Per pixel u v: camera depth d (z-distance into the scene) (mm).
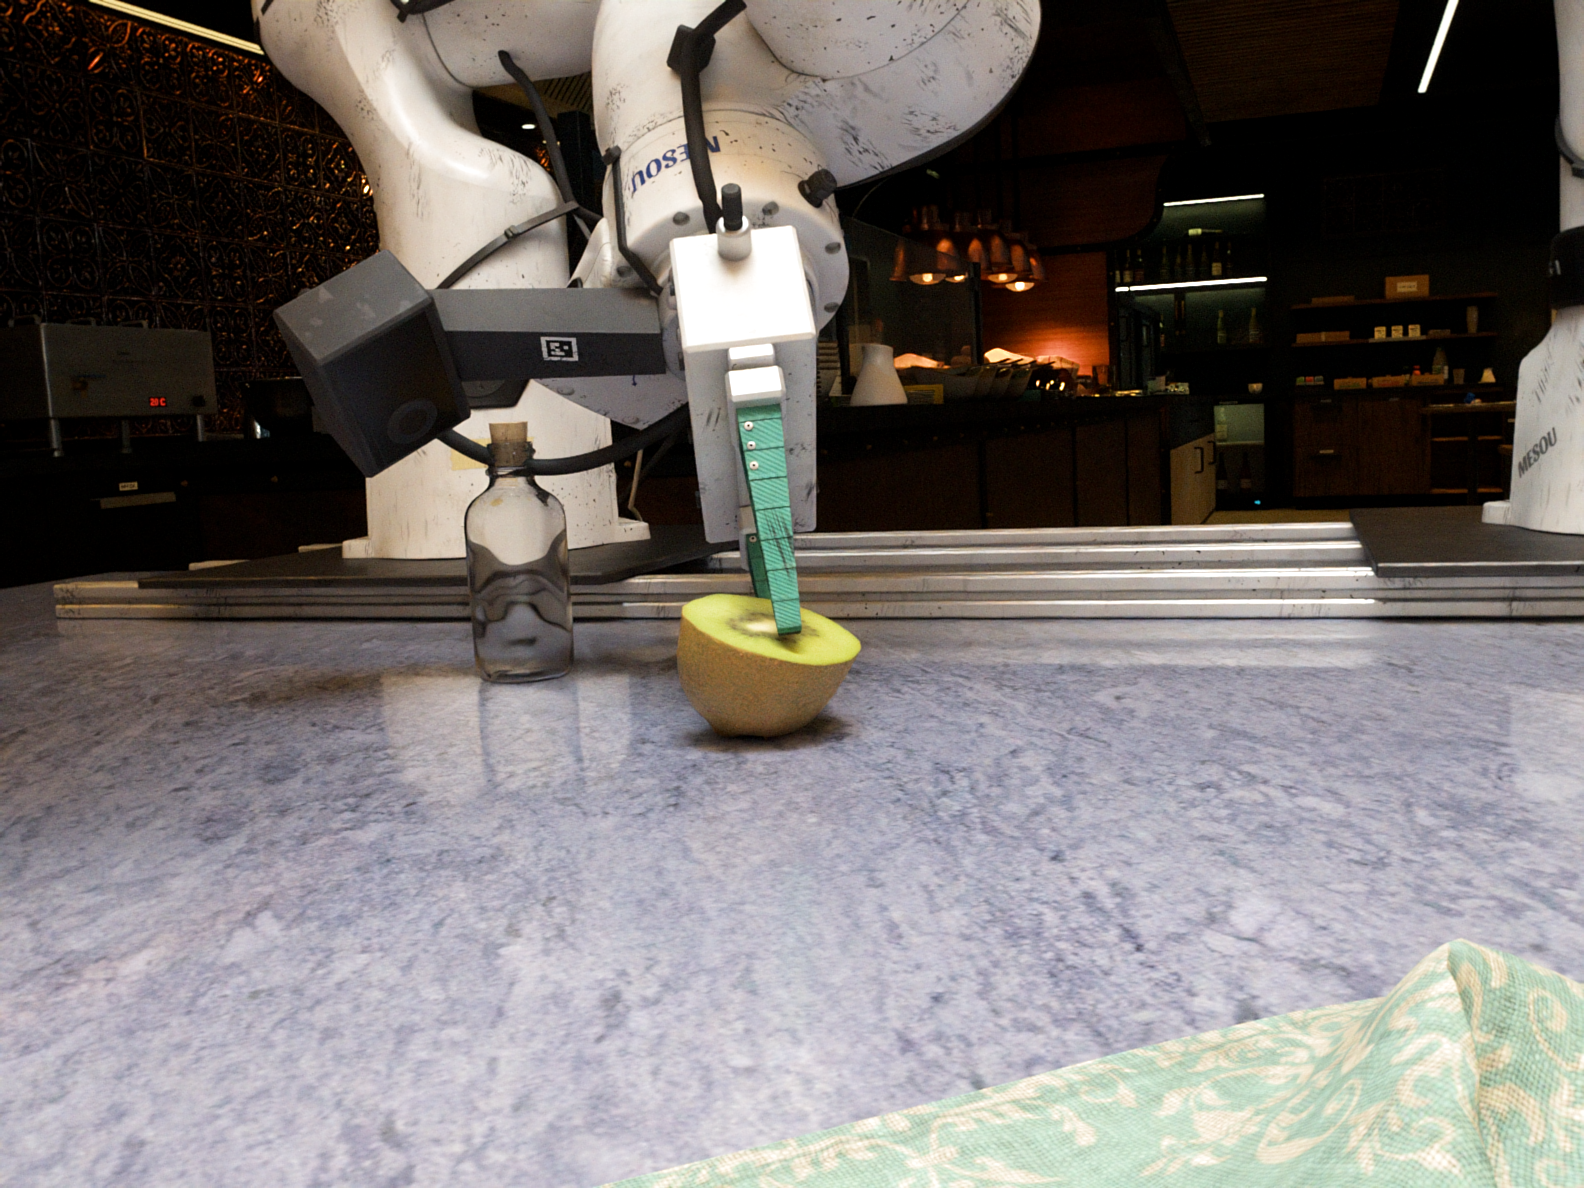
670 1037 225
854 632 635
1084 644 573
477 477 812
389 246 822
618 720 471
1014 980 241
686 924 276
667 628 677
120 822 371
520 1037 228
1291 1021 214
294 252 4899
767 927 272
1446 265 10586
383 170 812
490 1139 195
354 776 411
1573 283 642
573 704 502
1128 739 408
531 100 816
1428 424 10293
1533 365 684
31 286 3876
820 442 1981
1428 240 10606
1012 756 395
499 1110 203
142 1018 242
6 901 309
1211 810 333
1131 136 6452
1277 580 609
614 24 553
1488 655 505
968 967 247
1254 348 10868
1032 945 256
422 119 808
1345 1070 171
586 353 503
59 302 3962
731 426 442
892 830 331
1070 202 6612
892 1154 183
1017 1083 201
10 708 549
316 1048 227
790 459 488
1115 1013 225
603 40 558
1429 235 10599
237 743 464
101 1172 190
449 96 843
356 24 798
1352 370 10913
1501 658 498
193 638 727
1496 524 708
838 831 333
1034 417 3422
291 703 531
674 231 490
